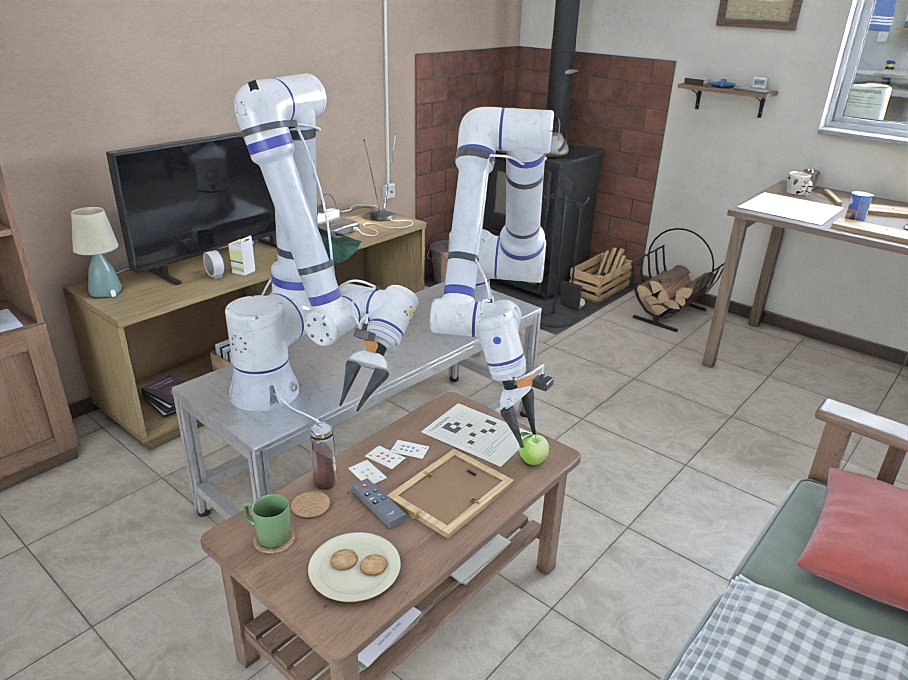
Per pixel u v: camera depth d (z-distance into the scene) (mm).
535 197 2174
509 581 2066
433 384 3055
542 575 2088
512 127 1948
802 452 2679
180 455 2559
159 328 2862
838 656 1305
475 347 2397
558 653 1847
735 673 1273
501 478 1788
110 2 2370
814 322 3534
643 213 3945
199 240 2648
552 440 1973
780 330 3632
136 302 2413
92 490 2375
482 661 1819
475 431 1998
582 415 2867
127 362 2362
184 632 1874
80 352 2633
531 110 1964
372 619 1406
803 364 3309
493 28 3892
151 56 2531
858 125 3181
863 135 3098
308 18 2975
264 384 1945
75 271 2574
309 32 3001
